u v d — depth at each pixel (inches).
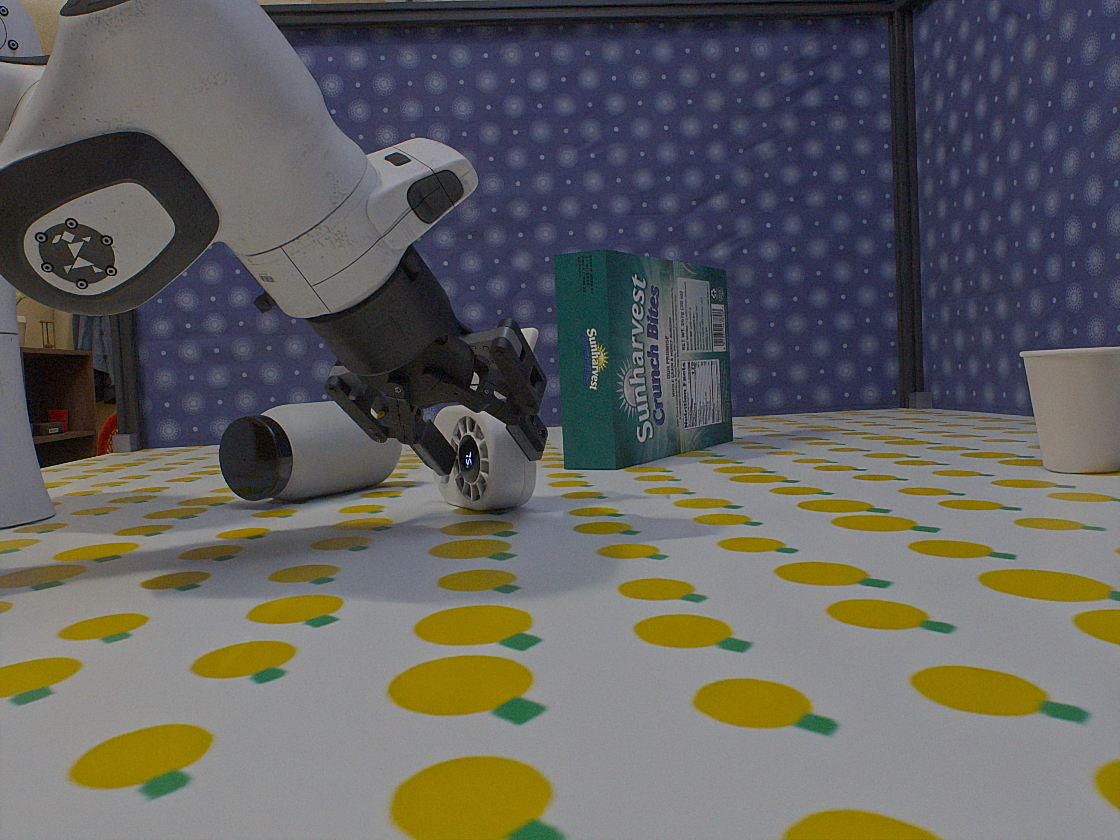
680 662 11.88
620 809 8.02
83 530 25.80
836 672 11.21
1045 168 48.07
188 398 59.96
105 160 16.99
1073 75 45.46
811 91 62.24
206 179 17.94
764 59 61.90
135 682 12.16
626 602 15.02
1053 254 47.79
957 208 57.02
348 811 8.23
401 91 60.16
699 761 8.90
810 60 62.14
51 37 153.43
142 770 9.33
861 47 62.37
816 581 15.80
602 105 61.20
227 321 59.94
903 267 62.09
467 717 10.34
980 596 14.33
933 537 19.04
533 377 23.43
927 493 24.96
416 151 21.17
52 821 8.32
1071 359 26.66
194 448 58.05
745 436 46.52
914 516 21.57
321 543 21.87
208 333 59.88
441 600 15.76
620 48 61.13
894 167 62.57
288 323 60.24
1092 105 44.20
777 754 8.97
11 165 17.16
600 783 8.54
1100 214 44.04
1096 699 9.96
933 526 20.23
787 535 20.02
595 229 61.52
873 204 62.90
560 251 61.40
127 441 57.50
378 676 11.91
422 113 60.33
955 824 7.48
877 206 62.93
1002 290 52.60
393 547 20.90
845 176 62.67
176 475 40.69
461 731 9.94
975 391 56.06
